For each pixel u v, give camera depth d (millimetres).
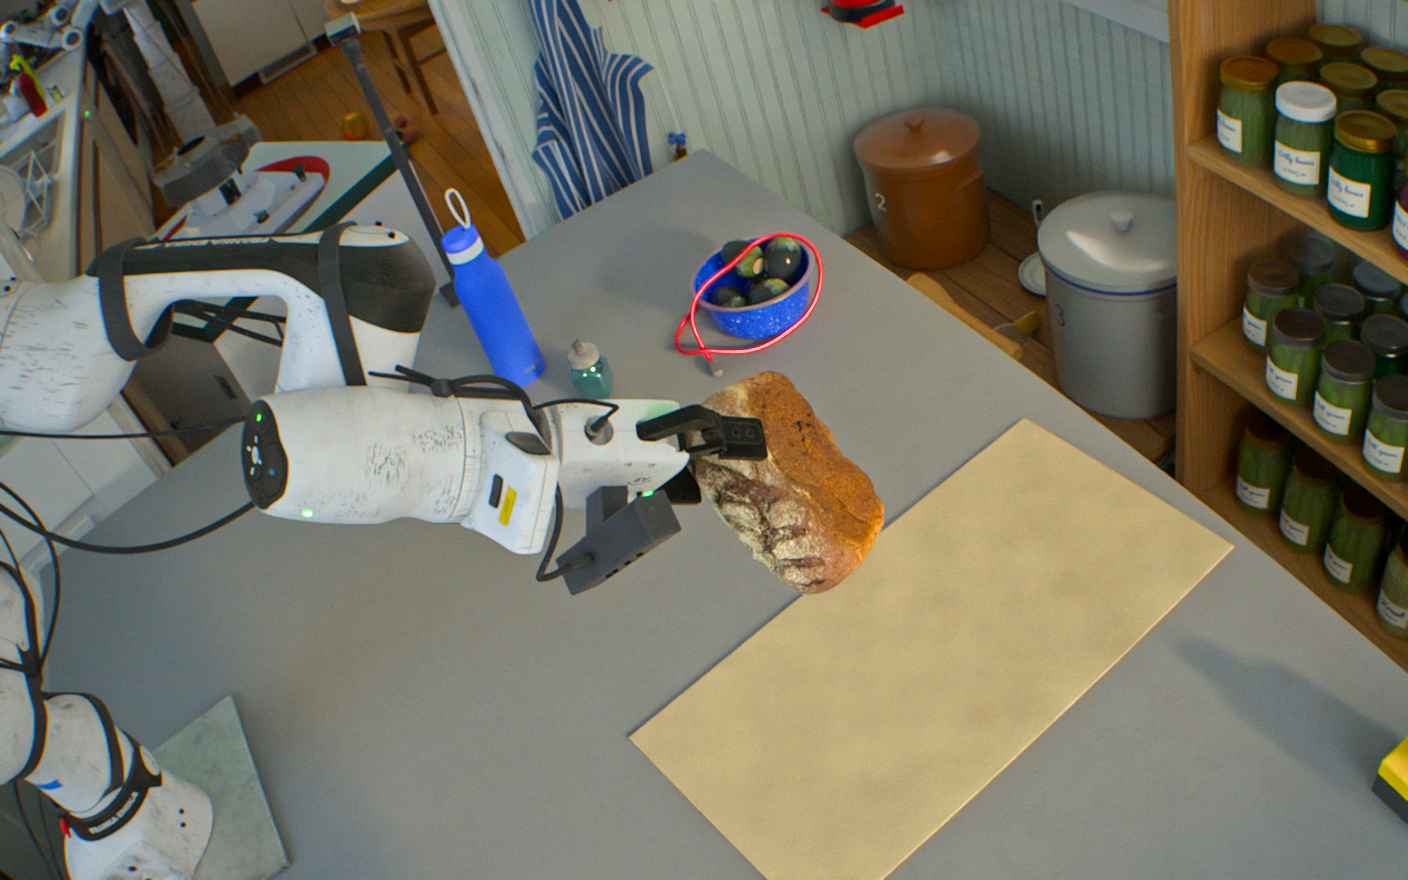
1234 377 1615
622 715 1202
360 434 670
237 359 2086
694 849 1097
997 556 1233
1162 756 1065
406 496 705
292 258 684
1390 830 974
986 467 1309
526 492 706
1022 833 1047
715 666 1214
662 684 1216
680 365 1516
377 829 1172
